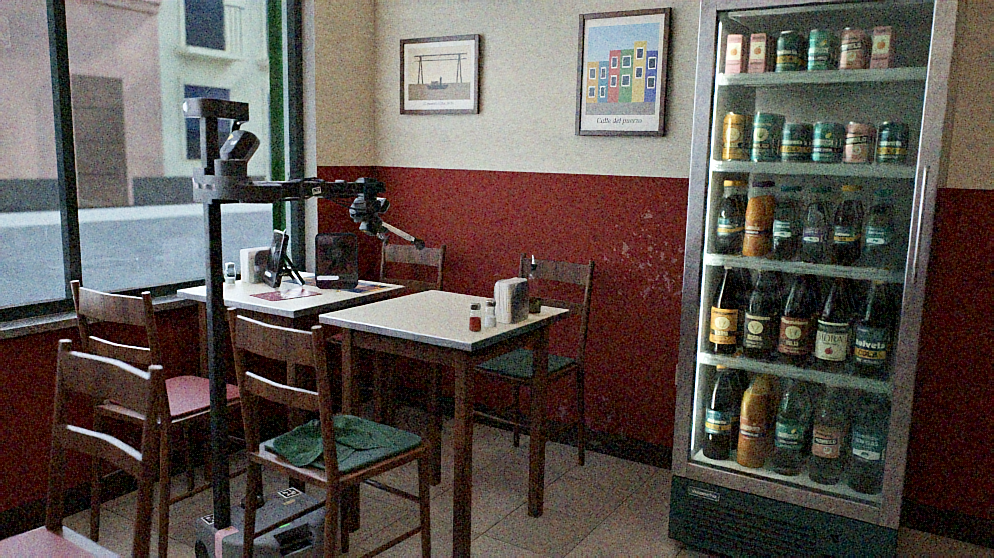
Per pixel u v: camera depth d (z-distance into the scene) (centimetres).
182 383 269.6
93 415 274.8
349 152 370.4
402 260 365.4
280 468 206.5
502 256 353.4
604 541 262.0
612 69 312.6
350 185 244.0
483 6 342.8
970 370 261.0
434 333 230.2
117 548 250.3
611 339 329.6
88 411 273.1
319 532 235.3
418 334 230.2
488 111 348.0
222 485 229.4
